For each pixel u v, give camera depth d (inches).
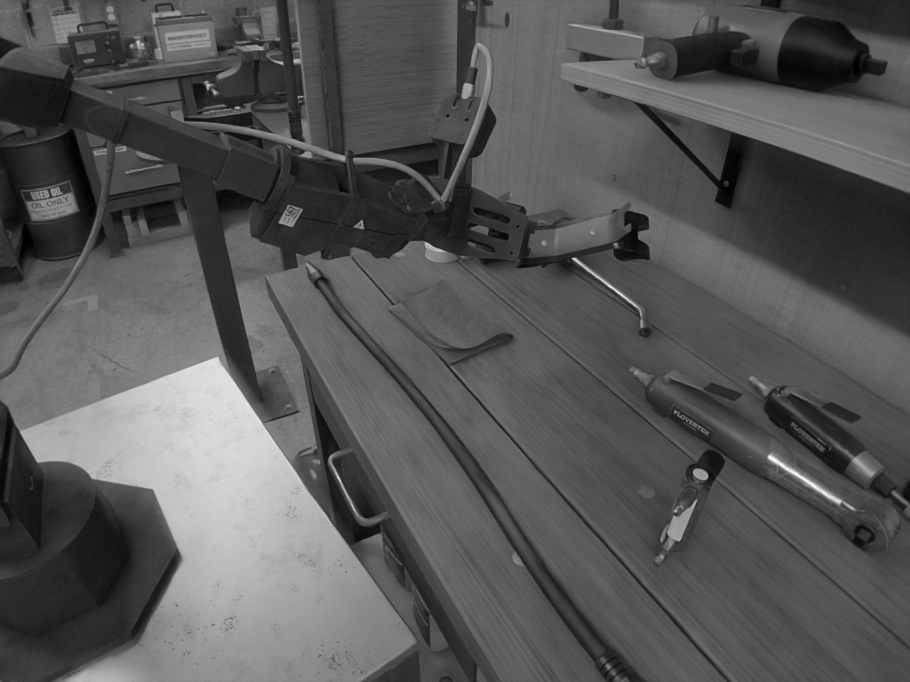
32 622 15.88
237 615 17.70
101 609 17.20
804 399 21.64
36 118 11.06
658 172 33.13
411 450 21.91
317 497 51.75
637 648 15.46
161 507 21.19
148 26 113.79
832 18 22.00
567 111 38.64
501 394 24.69
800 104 19.32
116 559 18.16
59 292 16.76
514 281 32.93
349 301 30.95
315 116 48.97
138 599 17.59
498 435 22.63
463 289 32.12
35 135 102.85
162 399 26.40
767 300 28.93
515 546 17.97
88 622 16.79
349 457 31.22
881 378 24.44
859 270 24.16
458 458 21.13
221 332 68.14
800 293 27.12
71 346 86.65
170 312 95.21
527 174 44.81
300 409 75.62
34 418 72.72
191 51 103.68
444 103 19.70
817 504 18.72
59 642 16.14
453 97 19.61
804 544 18.19
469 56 47.68
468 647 16.67
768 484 20.42
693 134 30.18
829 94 21.42
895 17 19.84
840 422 23.15
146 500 21.00
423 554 18.21
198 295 99.94
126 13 110.45
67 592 16.26
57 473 18.29
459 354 26.90
